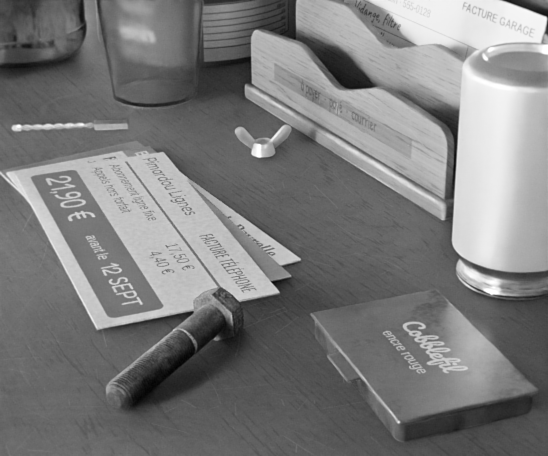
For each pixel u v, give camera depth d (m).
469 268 0.681
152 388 0.591
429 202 0.767
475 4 0.815
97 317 0.653
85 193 0.792
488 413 0.569
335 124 0.853
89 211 0.768
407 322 0.627
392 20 0.889
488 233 0.659
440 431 0.563
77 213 0.765
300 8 0.936
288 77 0.896
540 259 0.660
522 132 0.629
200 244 0.727
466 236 0.671
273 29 1.036
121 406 0.578
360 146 0.831
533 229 0.651
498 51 0.663
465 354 0.600
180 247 0.724
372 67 0.868
